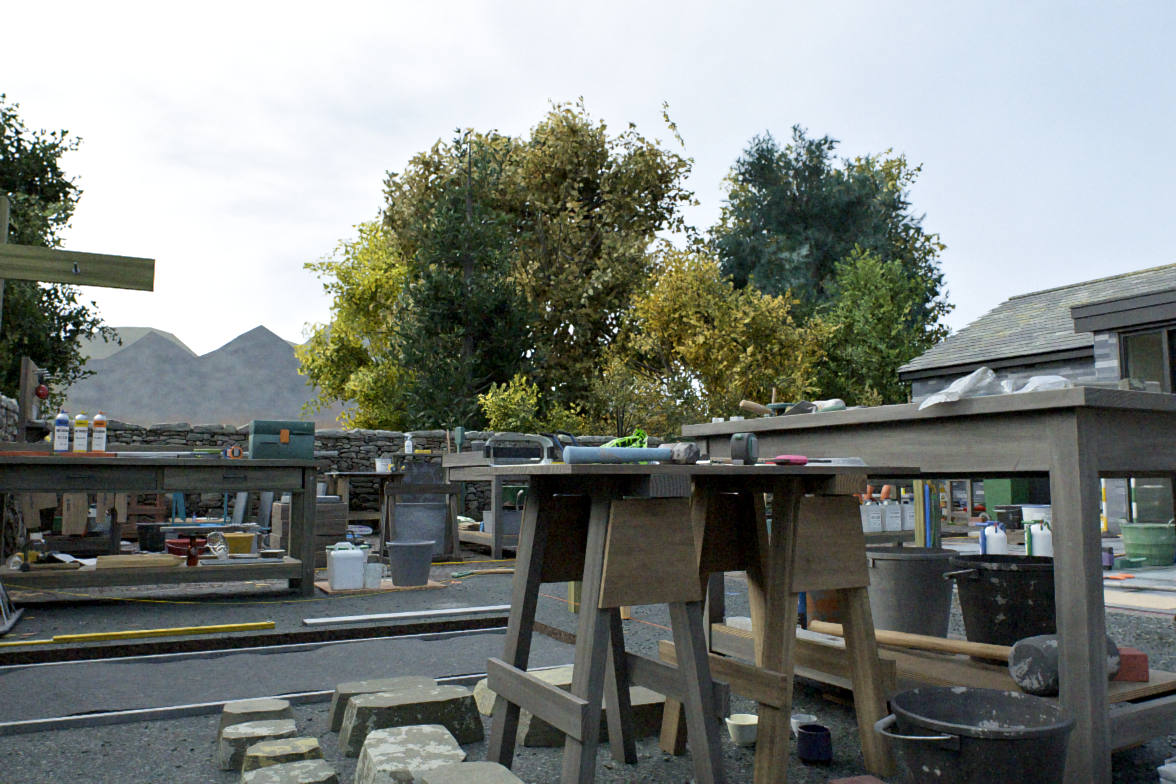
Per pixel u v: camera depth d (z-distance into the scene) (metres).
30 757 2.110
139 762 2.089
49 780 1.950
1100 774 1.776
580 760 1.643
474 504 12.679
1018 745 1.441
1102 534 9.557
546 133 28.449
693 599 1.792
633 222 28.989
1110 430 1.911
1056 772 1.473
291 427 5.249
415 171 27.281
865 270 22.131
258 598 5.038
